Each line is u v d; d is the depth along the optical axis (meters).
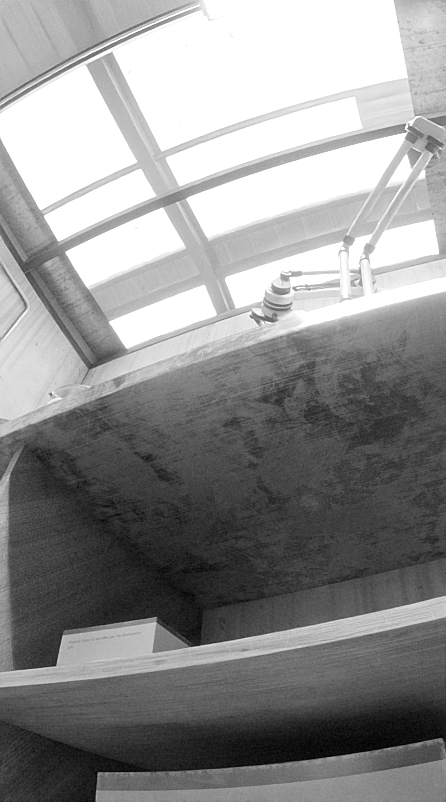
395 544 0.982
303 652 0.363
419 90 1.535
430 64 1.465
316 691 0.440
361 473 0.807
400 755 0.411
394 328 0.616
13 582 0.525
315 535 0.910
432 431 0.767
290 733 0.554
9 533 0.540
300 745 0.614
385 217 0.855
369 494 0.851
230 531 0.854
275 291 0.983
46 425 0.593
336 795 0.390
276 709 0.468
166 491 0.746
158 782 0.399
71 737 0.496
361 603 1.011
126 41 1.090
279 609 1.027
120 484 0.712
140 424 0.637
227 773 0.407
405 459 0.803
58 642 0.580
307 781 0.400
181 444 0.681
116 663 0.362
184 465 0.713
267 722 0.503
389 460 0.797
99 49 1.074
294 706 0.468
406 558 1.029
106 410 0.604
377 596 1.017
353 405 0.697
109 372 1.902
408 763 0.406
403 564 1.045
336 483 0.813
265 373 0.625
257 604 1.042
